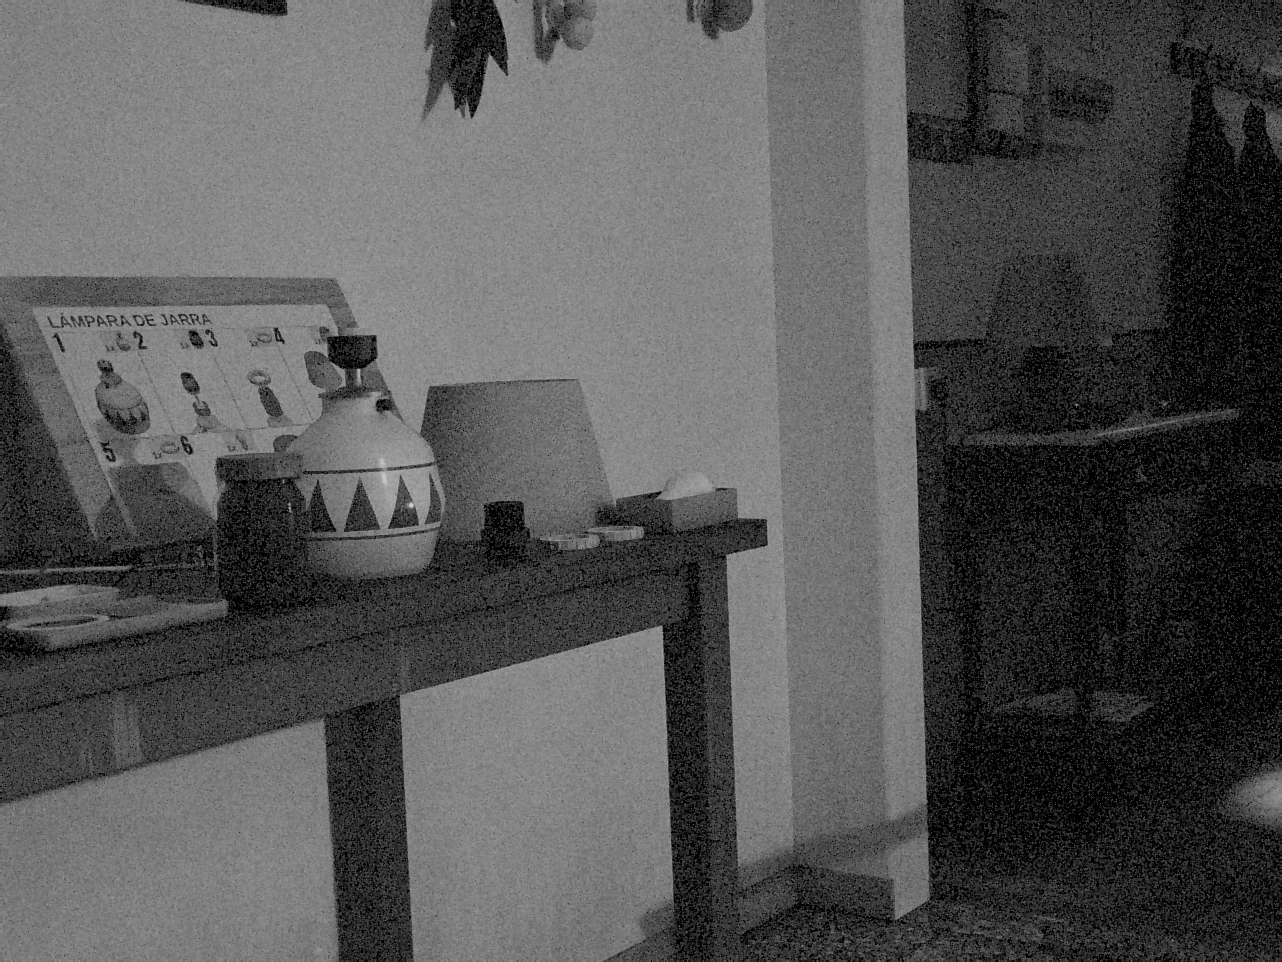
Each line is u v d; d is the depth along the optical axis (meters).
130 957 2.091
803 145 3.162
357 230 2.375
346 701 1.553
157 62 2.103
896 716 3.187
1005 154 3.982
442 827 2.524
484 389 1.937
